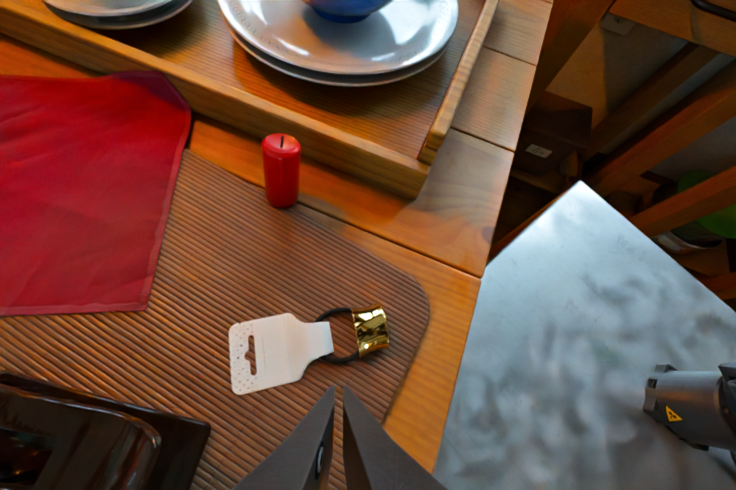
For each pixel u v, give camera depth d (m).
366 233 0.203
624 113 0.923
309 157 0.220
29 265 0.168
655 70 0.850
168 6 0.245
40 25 0.207
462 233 0.211
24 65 0.227
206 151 0.215
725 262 0.975
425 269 0.198
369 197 0.214
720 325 0.324
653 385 0.286
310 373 0.163
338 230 0.202
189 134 0.219
